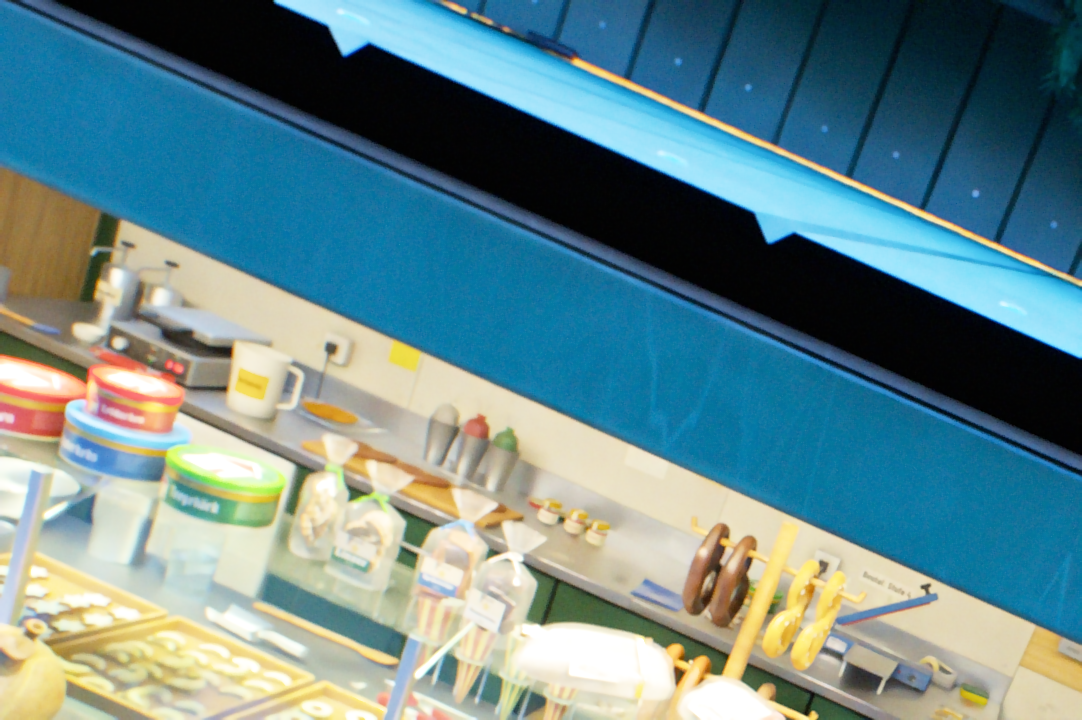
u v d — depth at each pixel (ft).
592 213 0.765
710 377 0.799
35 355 10.926
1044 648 12.461
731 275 0.764
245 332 11.804
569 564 10.913
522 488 12.629
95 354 10.845
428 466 12.039
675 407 0.809
